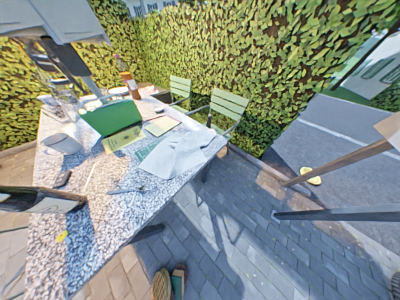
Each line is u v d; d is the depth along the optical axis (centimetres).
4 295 50.1
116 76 159.0
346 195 109.3
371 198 108.4
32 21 21.7
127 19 134.0
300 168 133.3
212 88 118.0
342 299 58.0
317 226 86.3
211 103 102.5
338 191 112.3
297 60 60.1
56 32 24.6
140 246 70.3
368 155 52.0
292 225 86.1
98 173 35.4
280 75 70.7
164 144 47.8
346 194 110.2
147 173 37.1
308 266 68.1
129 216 27.3
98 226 25.0
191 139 50.6
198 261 67.4
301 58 59.0
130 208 28.7
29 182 93.5
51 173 33.7
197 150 46.5
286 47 60.5
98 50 130.1
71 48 34.1
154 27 119.0
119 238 23.8
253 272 65.1
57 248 21.5
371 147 49.7
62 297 17.1
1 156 108.7
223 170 123.0
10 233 67.3
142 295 55.3
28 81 103.0
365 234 83.4
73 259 20.6
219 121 144.3
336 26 44.5
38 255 20.4
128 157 41.5
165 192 32.9
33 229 23.2
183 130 57.2
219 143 51.7
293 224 86.7
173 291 53.7
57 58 33.5
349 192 112.2
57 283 18.2
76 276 19.0
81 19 28.4
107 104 42.2
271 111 89.9
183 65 125.3
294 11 50.5
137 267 62.9
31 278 18.2
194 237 76.8
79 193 30.1
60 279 18.5
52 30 23.8
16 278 54.6
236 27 69.8
